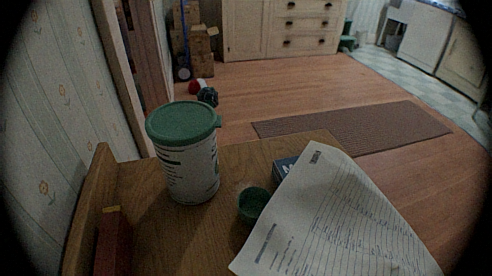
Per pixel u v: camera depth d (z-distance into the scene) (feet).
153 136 0.750
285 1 8.490
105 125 1.380
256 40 9.199
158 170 1.162
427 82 8.580
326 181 0.996
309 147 1.183
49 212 0.695
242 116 6.224
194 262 0.802
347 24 10.875
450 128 5.978
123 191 1.047
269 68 9.020
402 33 12.641
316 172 1.034
